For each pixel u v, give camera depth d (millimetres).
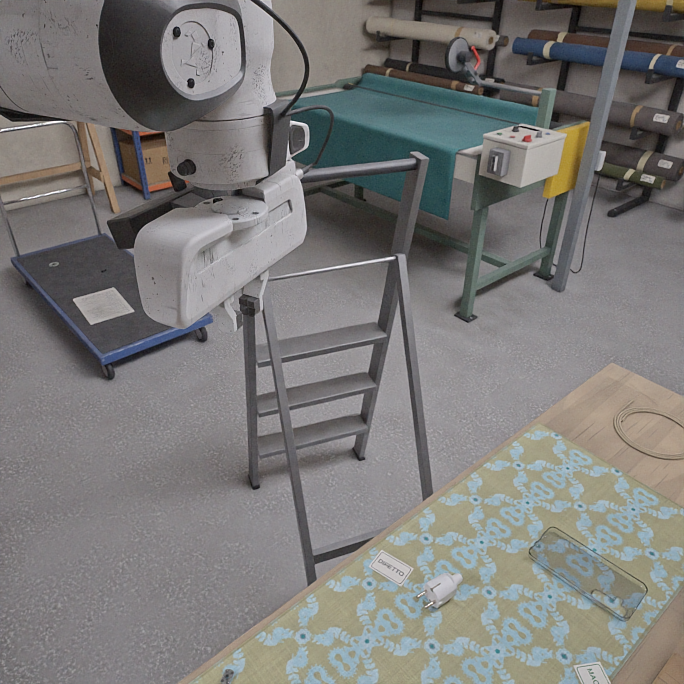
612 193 4821
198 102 355
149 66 324
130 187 4850
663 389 1291
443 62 5680
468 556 931
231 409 2543
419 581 894
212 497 2138
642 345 2978
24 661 1645
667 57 3838
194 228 444
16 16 332
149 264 440
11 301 3294
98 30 310
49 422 2465
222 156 434
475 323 3140
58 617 1753
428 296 3378
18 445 2351
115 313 2869
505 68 5213
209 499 2130
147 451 2329
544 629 833
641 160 4394
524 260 3321
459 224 4258
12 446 2346
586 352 2923
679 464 1103
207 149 431
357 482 2203
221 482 2198
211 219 459
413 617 846
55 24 321
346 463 2283
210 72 358
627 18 2645
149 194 4611
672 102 4265
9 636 1704
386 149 3100
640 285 3508
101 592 1821
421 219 4330
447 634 825
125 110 337
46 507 2094
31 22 329
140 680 1605
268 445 2034
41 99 363
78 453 2317
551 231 3417
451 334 3049
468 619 844
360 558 927
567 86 4853
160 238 436
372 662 792
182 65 339
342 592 878
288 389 1922
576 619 845
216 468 2256
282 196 538
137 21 313
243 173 446
